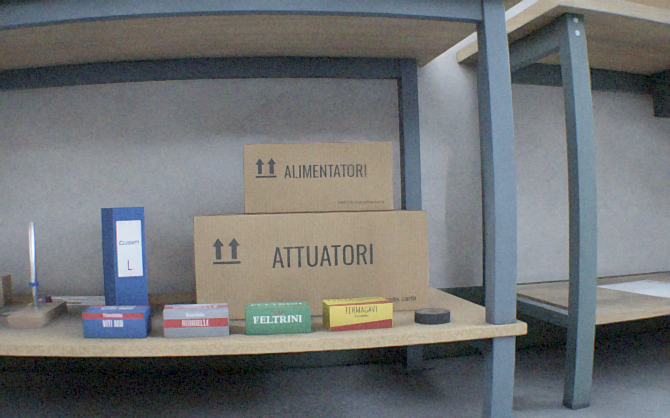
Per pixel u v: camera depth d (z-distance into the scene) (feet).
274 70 5.181
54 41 4.144
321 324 3.808
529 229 5.861
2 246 5.139
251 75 5.155
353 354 5.639
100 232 5.278
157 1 3.253
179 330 3.447
